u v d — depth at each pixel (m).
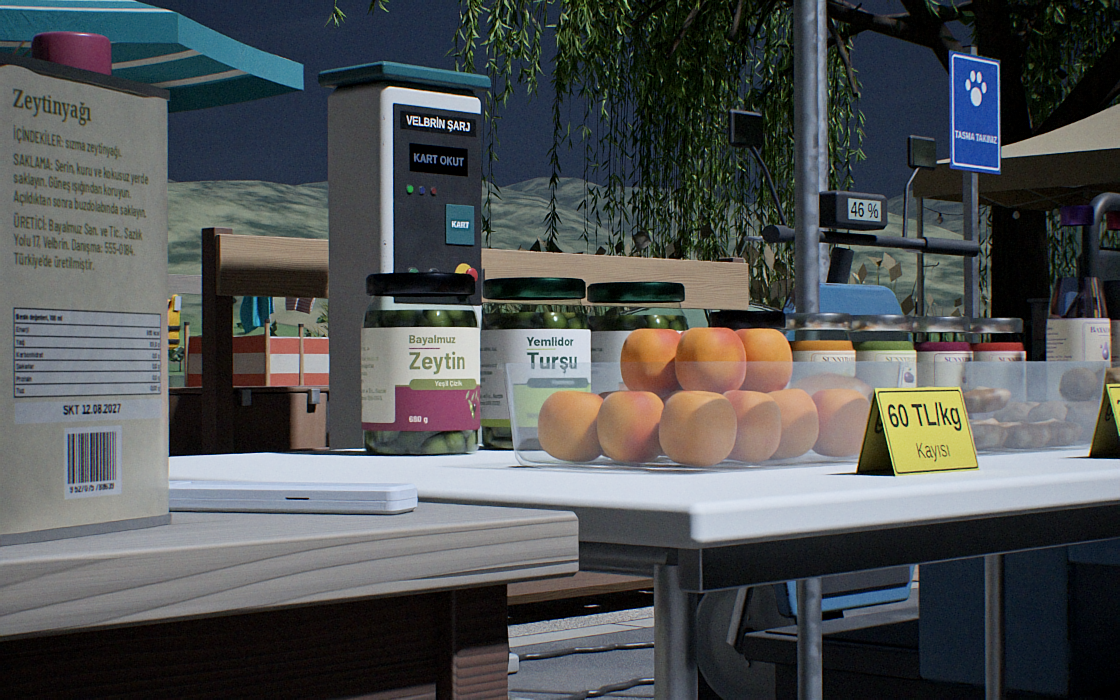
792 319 1.829
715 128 19.131
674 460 1.203
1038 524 1.190
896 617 3.924
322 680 0.807
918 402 1.182
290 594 0.756
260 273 5.343
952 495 1.083
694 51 18.946
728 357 1.244
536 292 1.530
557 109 18.131
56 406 0.741
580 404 1.251
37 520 0.730
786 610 3.867
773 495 0.979
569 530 0.867
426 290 1.445
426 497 1.053
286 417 5.532
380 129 4.952
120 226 0.780
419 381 1.439
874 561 1.068
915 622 3.846
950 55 7.154
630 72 17.574
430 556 0.808
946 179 12.506
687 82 19.374
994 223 16.715
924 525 1.103
